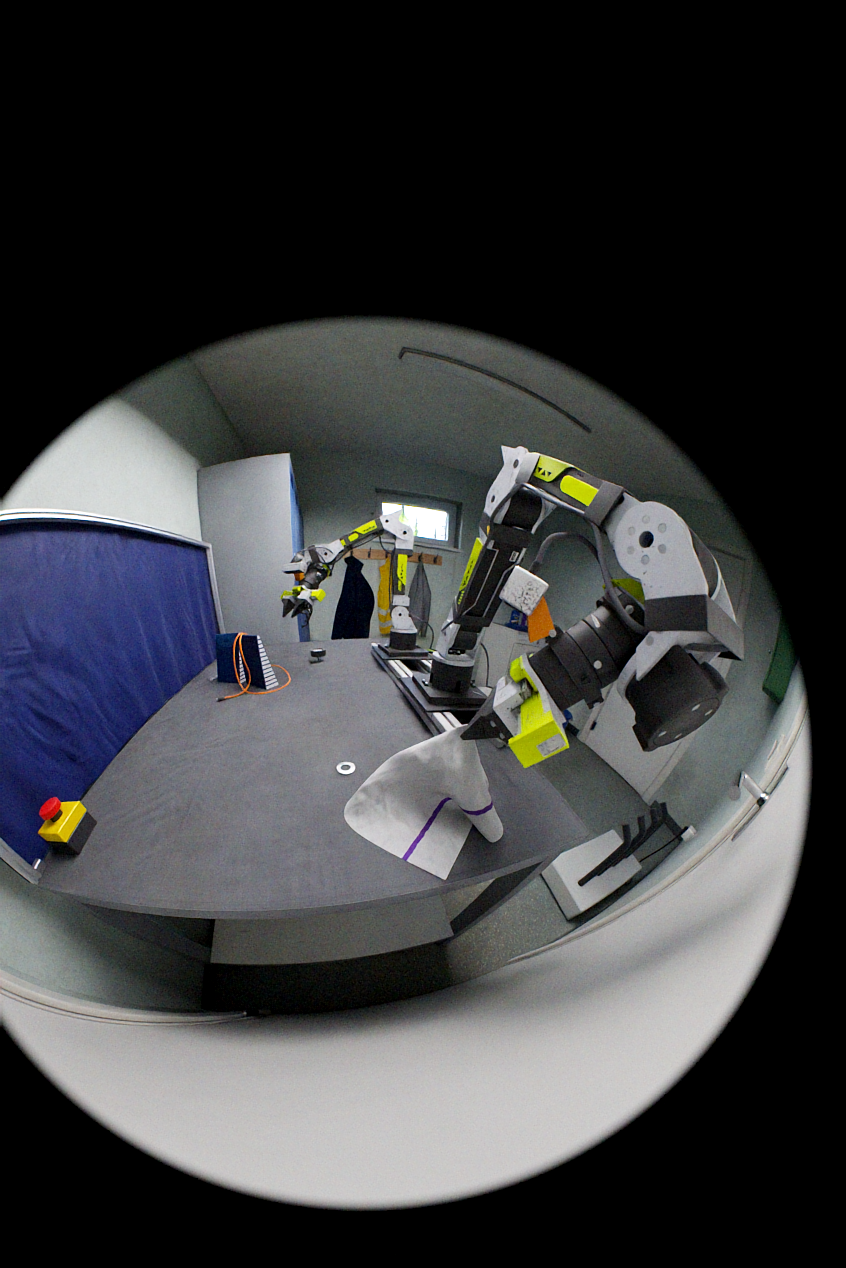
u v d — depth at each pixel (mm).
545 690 151
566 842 269
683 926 77
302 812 320
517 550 236
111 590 343
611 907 619
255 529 802
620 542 73
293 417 664
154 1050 89
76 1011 81
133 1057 60
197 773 377
